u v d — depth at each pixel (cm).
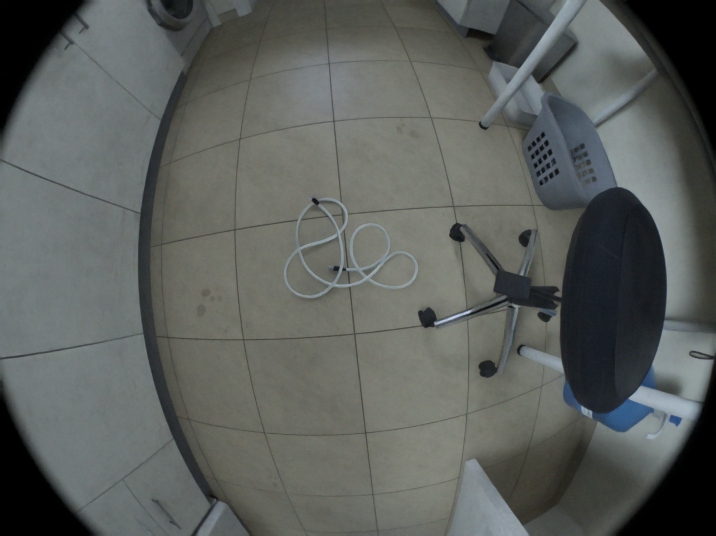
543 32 35.1
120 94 32.7
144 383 46.0
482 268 62.6
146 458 32.4
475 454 57.5
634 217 13.3
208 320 62.1
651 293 12.2
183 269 63.3
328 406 59.9
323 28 71.6
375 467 57.8
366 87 67.7
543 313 57.2
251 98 68.1
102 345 33.8
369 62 69.0
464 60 69.5
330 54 69.6
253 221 64.2
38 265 15.0
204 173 65.8
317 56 69.6
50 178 16.1
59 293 21.7
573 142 53.8
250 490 56.5
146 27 26.4
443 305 61.9
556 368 41.4
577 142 52.0
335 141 66.1
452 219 63.8
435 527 53.5
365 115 66.7
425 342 61.2
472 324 61.4
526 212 63.9
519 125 66.7
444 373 60.4
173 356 61.1
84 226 31.1
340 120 66.7
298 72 68.8
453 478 56.7
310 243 62.7
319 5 74.3
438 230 63.6
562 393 58.4
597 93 38.8
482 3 45.5
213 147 66.7
